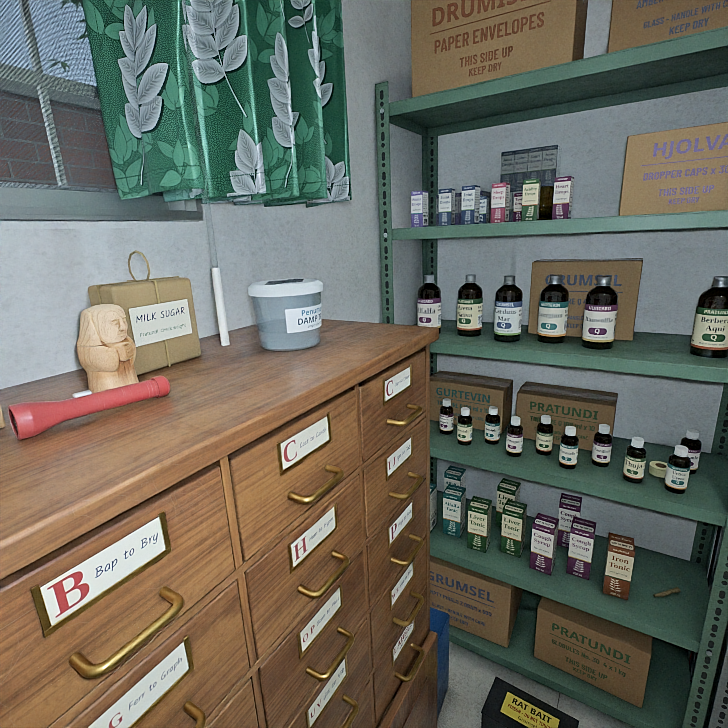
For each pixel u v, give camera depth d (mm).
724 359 984
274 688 524
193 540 397
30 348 583
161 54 524
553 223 1027
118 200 671
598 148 1220
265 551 484
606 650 1276
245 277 885
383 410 682
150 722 380
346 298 1199
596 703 1288
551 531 1287
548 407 1333
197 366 616
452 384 1485
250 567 468
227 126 631
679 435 1293
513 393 1528
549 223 1032
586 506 1493
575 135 1241
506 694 1344
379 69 1212
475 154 1395
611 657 1273
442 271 1553
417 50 1107
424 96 1109
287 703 550
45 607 296
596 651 1296
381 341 713
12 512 290
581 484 1148
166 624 347
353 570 657
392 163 1328
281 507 498
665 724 1218
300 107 736
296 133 752
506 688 1362
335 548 607
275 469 482
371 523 690
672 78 1060
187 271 771
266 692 512
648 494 1078
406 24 1308
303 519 538
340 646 649
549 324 1176
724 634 1055
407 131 1385
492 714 1291
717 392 1218
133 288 564
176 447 372
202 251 792
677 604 1205
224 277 841
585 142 1233
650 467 1167
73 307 622
